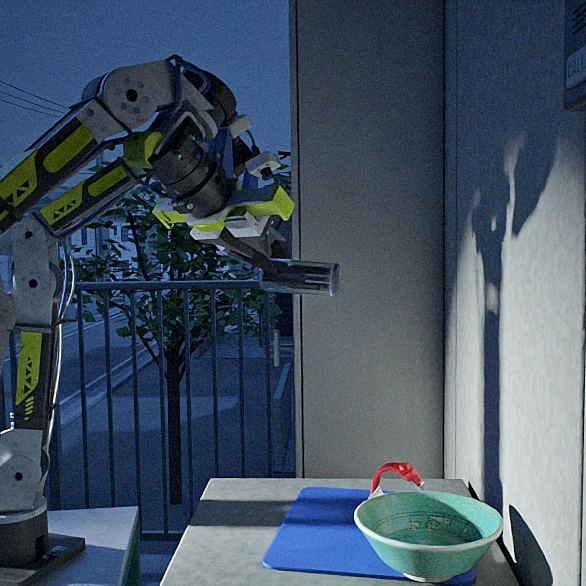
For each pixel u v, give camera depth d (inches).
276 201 29.67
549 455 27.53
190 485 116.05
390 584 30.84
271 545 34.47
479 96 39.38
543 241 27.98
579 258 23.99
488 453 38.17
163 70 28.10
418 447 53.19
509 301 33.35
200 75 28.95
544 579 28.36
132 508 47.98
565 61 22.28
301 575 31.77
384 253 52.09
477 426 40.94
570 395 25.04
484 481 39.24
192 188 30.05
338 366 52.98
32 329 38.31
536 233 28.90
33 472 38.74
